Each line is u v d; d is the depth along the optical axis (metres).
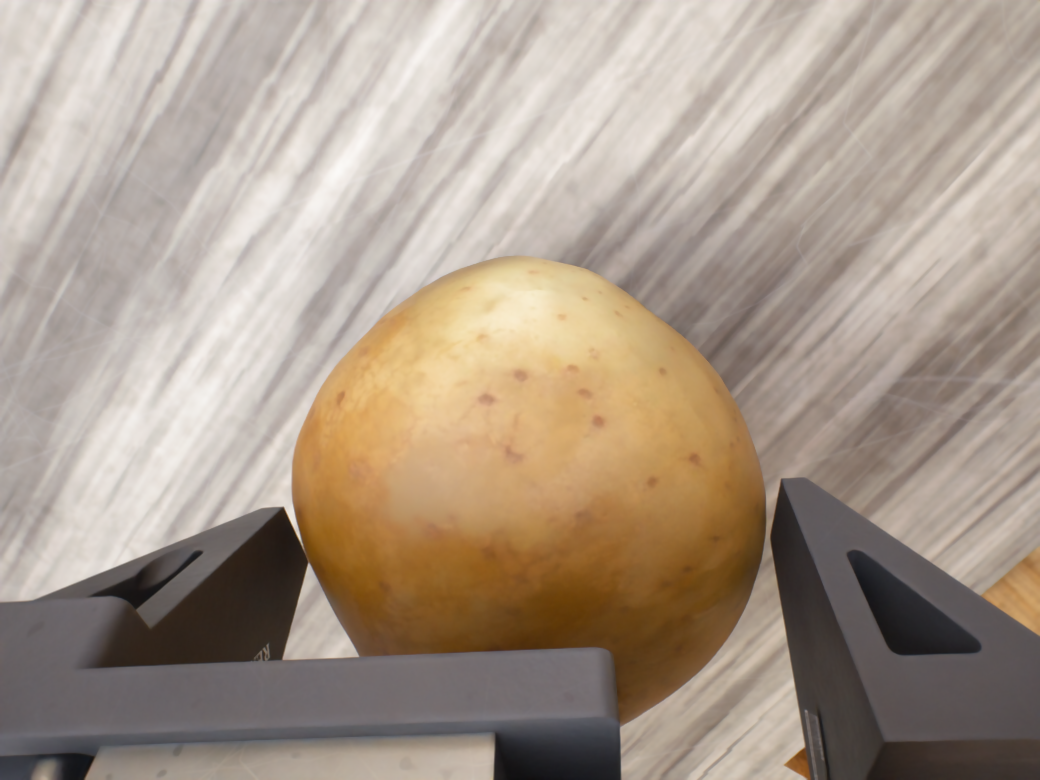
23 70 0.140
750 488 0.113
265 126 0.144
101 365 0.162
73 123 0.143
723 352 0.165
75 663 0.077
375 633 0.110
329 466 0.108
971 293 0.161
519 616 0.103
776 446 0.174
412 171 0.148
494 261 0.120
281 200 0.150
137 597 0.105
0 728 0.072
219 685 0.073
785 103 0.145
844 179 0.151
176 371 0.163
